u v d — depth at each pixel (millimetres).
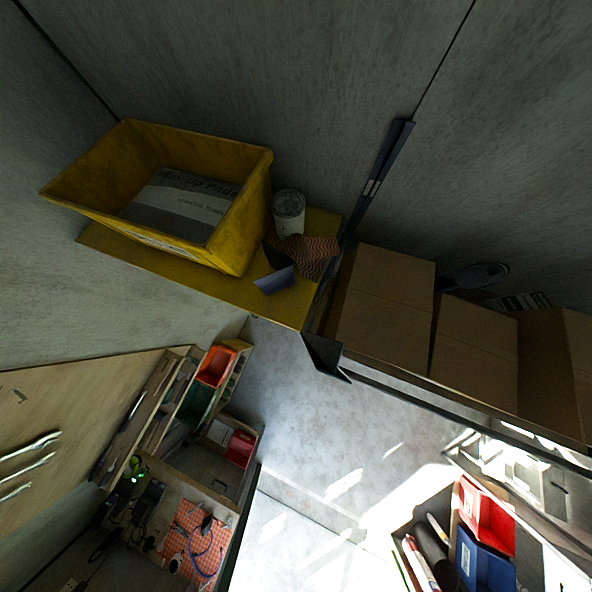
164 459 1295
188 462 1388
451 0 158
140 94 361
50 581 690
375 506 1526
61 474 636
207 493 929
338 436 1708
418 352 317
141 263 419
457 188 304
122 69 326
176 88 323
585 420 251
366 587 1365
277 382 1887
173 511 898
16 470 505
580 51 157
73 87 372
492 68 182
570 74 169
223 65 265
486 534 1285
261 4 199
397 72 209
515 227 329
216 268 387
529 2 146
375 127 268
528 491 1299
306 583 1380
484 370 321
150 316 782
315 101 265
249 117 324
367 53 204
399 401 1798
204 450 1552
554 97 184
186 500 911
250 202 307
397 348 320
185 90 320
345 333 332
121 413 803
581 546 1039
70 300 497
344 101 253
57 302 473
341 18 188
